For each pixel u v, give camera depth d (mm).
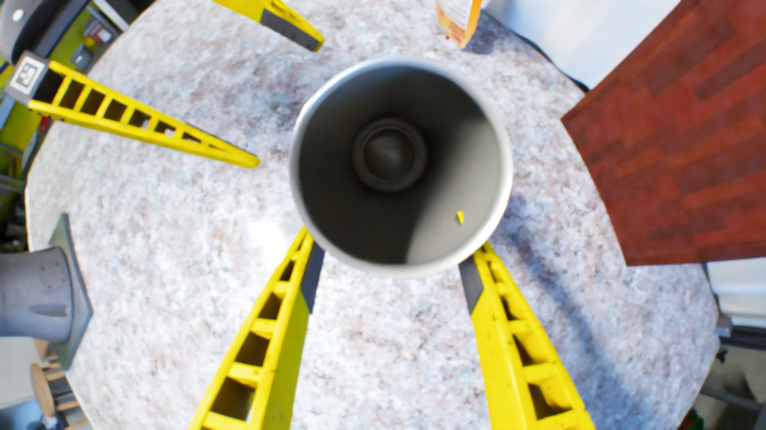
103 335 295
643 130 206
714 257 141
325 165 122
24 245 1070
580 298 296
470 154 106
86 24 854
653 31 134
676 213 191
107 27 903
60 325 250
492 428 50
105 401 265
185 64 395
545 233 315
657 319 278
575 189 326
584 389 268
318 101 57
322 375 289
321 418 277
